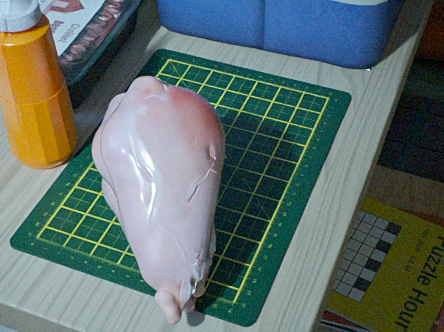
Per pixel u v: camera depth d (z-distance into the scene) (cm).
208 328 56.7
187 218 53.9
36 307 58.2
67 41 75.3
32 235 63.1
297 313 57.6
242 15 79.3
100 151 59.6
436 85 125.6
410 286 93.5
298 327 56.7
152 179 54.0
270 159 69.4
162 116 55.0
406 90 128.0
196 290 55.7
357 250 97.7
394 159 177.4
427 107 163.4
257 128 72.5
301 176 67.8
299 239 62.9
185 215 53.9
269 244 62.1
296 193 66.3
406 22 85.8
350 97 75.8
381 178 109.9
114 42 78.4
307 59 80.9
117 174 55.0
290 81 77.7
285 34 79.1
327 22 76.1
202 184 54.6
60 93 64.7
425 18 88.3
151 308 58.0
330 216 64.7
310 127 72.6
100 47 74.6
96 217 64.4
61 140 67.1
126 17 78.5
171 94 56.1
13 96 62.8
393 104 75.8
